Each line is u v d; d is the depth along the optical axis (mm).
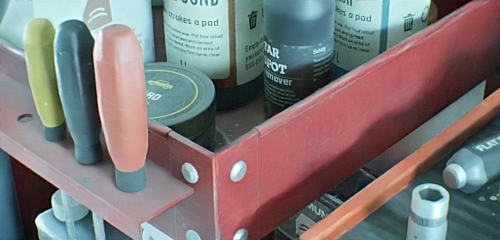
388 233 522
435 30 637
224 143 654
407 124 659
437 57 657
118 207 502
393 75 616
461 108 894
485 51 718
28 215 1051
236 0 648
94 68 506
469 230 523
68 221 600
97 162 542
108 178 527
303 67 612
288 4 592
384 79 609
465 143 603
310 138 564
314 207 838
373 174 978
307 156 569
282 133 538
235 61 674
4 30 649
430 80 662
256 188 534
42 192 1091
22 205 1068
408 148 969
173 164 522
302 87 620
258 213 550
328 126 575
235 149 504
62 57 497
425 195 501
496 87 820
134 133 489
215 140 635
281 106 632
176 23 665
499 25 721
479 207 542
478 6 676
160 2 864
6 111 596
